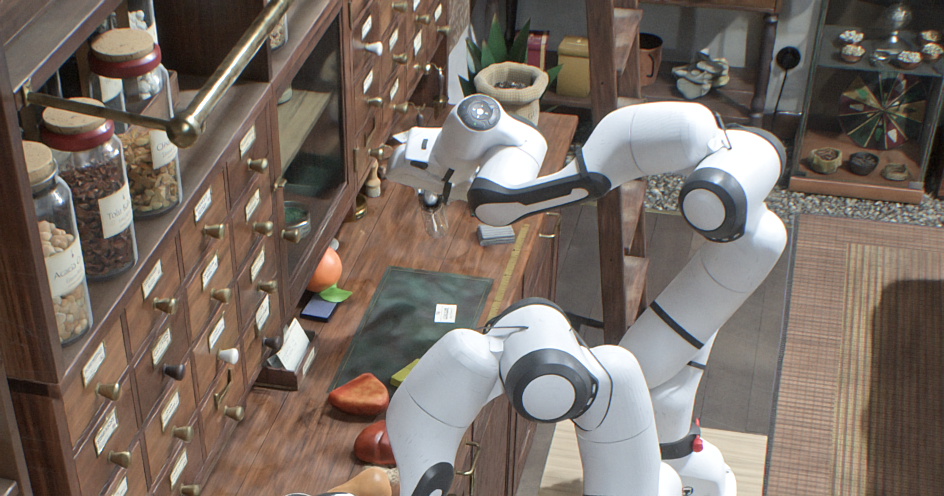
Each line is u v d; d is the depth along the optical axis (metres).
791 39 5.179
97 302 1.910
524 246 3.238
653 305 2.494
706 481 2.700
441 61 3.653
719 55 5.285
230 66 1.597
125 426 2.039
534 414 1.973
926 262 4.752
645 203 5.112
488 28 5.004
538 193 2.437
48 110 1.846
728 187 2.236
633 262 4.311
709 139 2.297
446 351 2.011
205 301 2.268
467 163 2.565
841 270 4.736
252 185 2.398
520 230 3.287
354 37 2.832
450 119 2.498
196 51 2.366
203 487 2.674
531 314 2.039
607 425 2.045
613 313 4.031
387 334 3.008
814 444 4.097
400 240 3.275
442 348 2.018
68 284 1.786
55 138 1.820
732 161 2.266
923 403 4.214
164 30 2.358
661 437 2.650
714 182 2.238
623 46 3.710
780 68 5.254
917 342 4.433
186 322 2.204
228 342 2.401
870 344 4.434
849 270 4.735
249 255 2.434
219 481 2.685
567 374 1.944
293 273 2.710
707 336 2.476
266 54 2.335
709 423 4.191
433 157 2.596
